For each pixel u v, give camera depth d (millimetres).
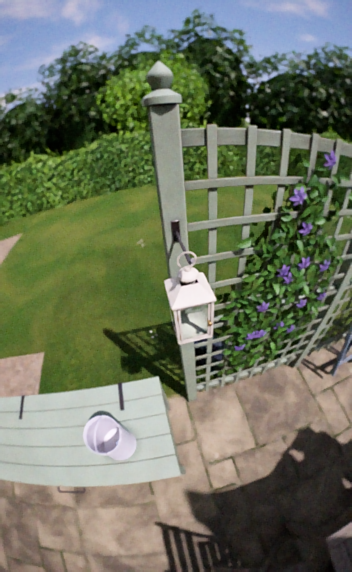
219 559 703
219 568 626
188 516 975
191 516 975
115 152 5108
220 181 569
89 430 828
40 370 1852
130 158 5291
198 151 5536
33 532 711
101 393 1171
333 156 538
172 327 2204
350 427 1273
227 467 1230
